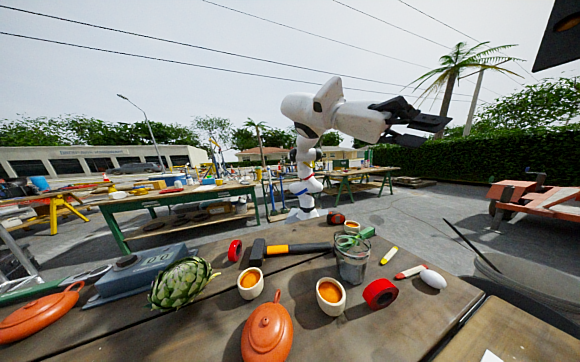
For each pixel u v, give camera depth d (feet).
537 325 0.748
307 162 2.767
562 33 3.521
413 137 0.792
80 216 7.117
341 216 1.926
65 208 7.136
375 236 1.640
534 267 2.310
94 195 14.663
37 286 1.085
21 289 1.066
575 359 0.623
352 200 8.007
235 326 0.817
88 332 0.827
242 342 0.674
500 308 0.836
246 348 0.645
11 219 5.446
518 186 4.698
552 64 3.689
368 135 0.854
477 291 0.944
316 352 0.690
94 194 15.346
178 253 1.283
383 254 1.339
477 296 0.913
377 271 1.148
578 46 3.389
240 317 0.863
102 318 0.900
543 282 2.245
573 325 1.514
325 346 0.710
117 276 1.033
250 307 0.919
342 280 1.082
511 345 0.677
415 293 0.953
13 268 3.404
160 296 0.778
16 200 5.116
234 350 0.714
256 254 1.299
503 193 4.350
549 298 1.814
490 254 2.600
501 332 0.727
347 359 0.661
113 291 1.021
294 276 1.143
